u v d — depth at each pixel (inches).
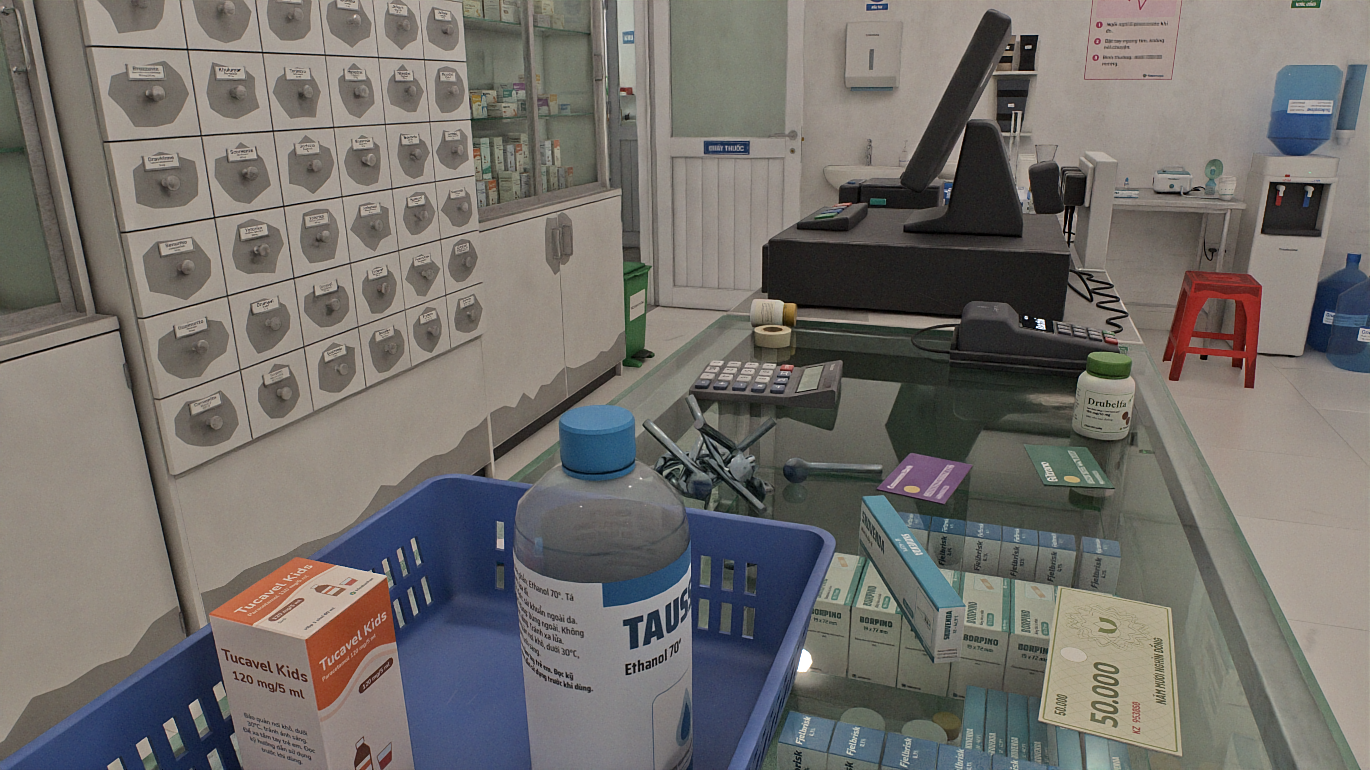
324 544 87.44
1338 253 171.80
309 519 85.11
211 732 14.79
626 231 295.16
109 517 66.13
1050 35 177.87
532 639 13.30
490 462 116.52
